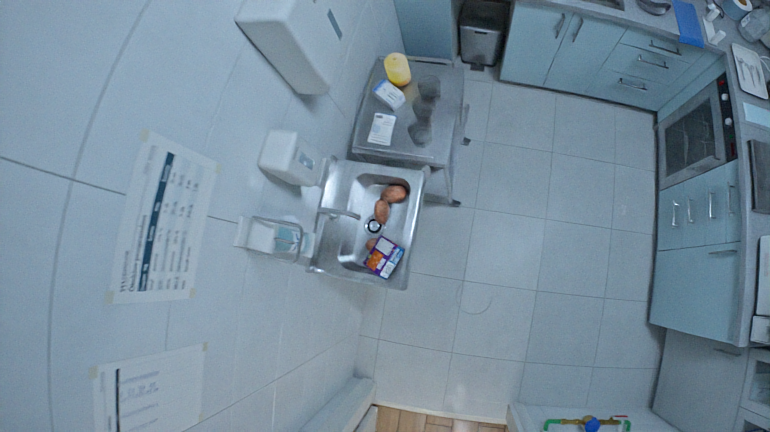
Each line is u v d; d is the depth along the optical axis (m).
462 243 2.025
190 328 0.552
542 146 2.149
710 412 1.218
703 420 1.243
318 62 0.731
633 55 1.608
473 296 1.959
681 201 1.708
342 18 0.796
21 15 0.162
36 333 0.222
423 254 2.013
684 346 1.595
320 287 1.267
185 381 0.523
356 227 1.303
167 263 0.488
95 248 0.332
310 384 1.218
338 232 1.188
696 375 1.418
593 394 1.816
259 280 0.823
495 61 2.227
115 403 0.338
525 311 1.936
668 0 1.370
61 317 0.265
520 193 2.085
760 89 1.265
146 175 0.424
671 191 1.829
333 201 1.212
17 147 0.198
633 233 2.025
